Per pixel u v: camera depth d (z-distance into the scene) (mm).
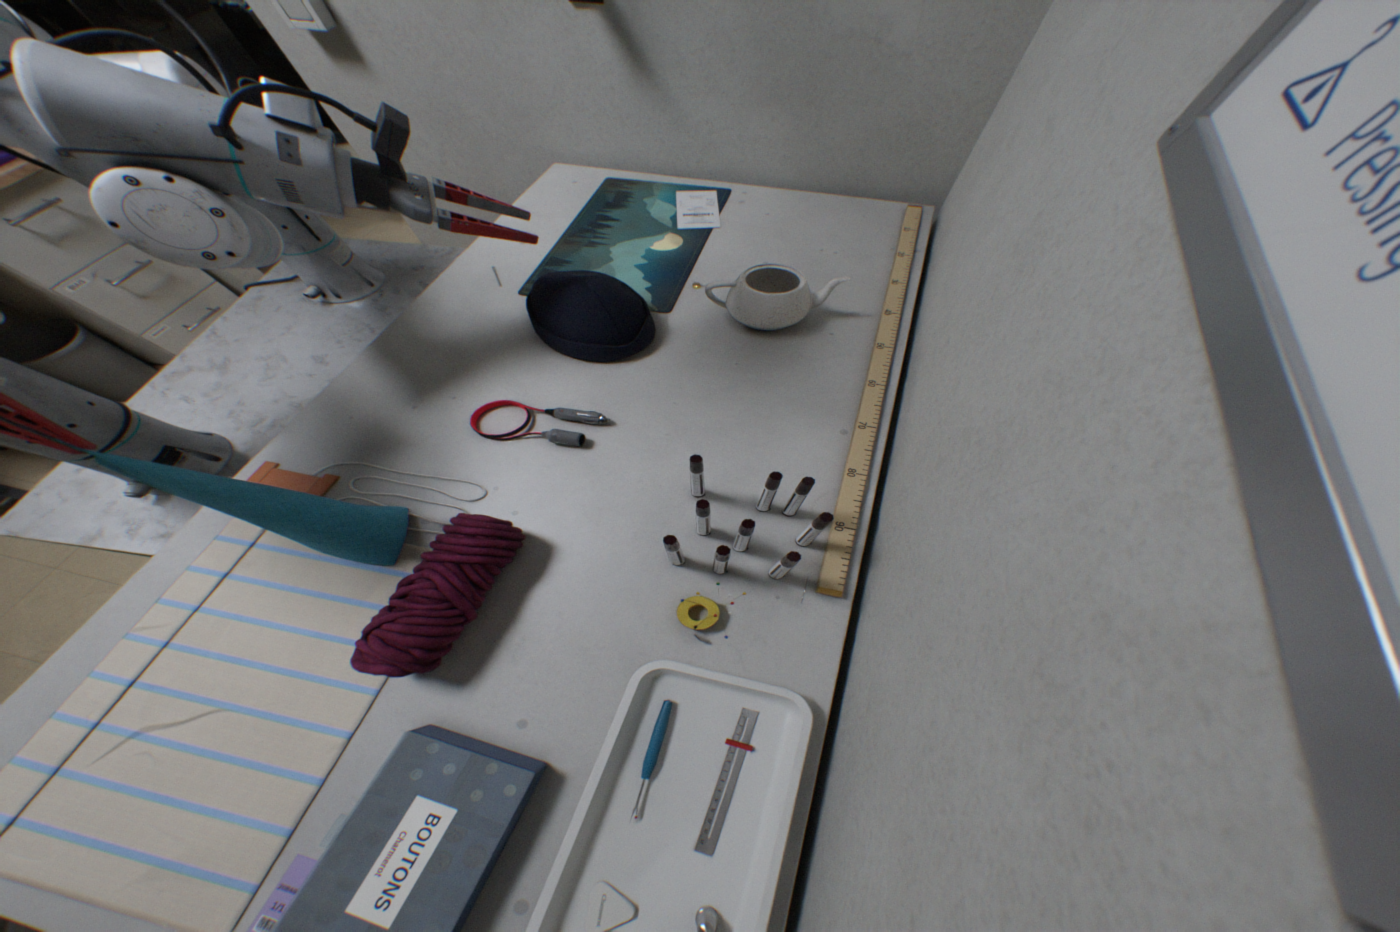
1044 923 171
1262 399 144
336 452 610
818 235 845
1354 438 123
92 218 1408
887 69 724
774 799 409
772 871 373
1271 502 132
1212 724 139
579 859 392
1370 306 129
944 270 695
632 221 867
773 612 501
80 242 1402
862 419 619
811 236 843
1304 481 125
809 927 366
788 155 881
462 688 465
